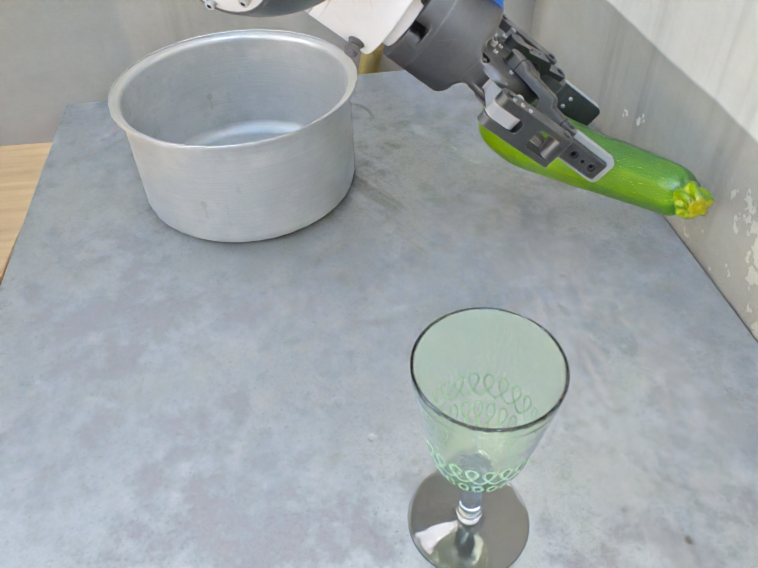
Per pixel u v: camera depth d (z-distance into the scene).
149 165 0.515
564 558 0.355
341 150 0.548
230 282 0.517
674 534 0.363
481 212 0.572
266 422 0.423
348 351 0.464
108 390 0.444
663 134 0.551
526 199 0.584
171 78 0.605
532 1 0.788
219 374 0.452
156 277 0.523
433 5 0.404
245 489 0.389
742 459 0.395
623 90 0.607
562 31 0.722
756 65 0.429
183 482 0.393
